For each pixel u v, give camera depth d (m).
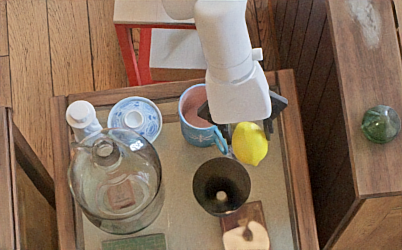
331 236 2.047
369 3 1.644
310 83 2.107
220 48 1.358
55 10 2.909
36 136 2.835
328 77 1.852
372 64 1.622
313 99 2.089
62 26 2.895
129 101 1.845
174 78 2.562
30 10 2.919
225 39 1.343
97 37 2.874
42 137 2.832
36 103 2.856
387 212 1.786
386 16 1.636
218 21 1.316
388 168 1.583
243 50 1.374
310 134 2.206
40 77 2.871
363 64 1.624
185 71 2.502
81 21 2.891
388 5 1.639
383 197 1.651
